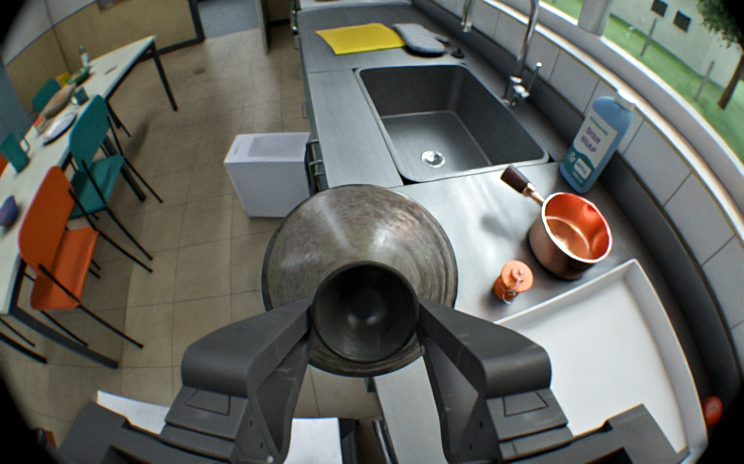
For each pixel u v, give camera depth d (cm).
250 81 260.7
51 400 77.9
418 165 87.1
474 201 54.1
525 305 41.6
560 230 50.2
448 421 8.5
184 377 6.0
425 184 56.4
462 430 8.4
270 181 138.6
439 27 116.0
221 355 6.5
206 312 126.4
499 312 41.1
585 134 50.4
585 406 30.7
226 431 5.1
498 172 59.2
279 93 244.2
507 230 50.3
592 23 56.9
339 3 135.3
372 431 99.3
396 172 58.1
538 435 5.0
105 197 109.3
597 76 54.0
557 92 68.6
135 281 132.1
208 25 405.6
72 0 204.5
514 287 38.8
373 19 119.4
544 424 5.2
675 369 30.1
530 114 74.5
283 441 8.1
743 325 22.6
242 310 128.8
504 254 47.3
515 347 7.1
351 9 130.7
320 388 109.6
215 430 5.0
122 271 134.8
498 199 54.6
